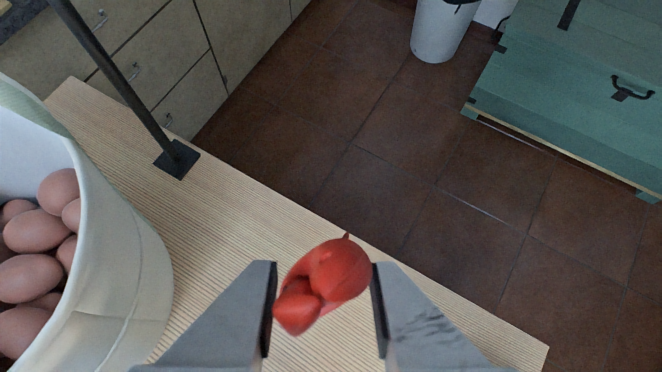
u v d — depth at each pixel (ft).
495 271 4.580
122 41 3.299
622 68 3.734
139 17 3.331
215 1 4.068
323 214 4.880
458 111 5.500
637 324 4.330
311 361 1.840
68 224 1.535
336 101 5.568
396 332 0.357
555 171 5.103
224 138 5.333
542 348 1.856
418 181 5.057
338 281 0.342
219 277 2.002
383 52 5.930
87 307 1.159
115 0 3.052
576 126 4.572
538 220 4.831
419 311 0.381
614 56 3.794
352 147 5.263
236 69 5.043
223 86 4.971
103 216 1.247
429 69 5.796
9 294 1.471
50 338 1.018
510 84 4.600
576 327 4.321
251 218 2.131
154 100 3.992
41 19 2.631
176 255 2.050
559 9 4.051
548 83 4.307
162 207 2.159
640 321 4.342
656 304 4.415
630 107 4.004
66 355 1.144
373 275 0.433
